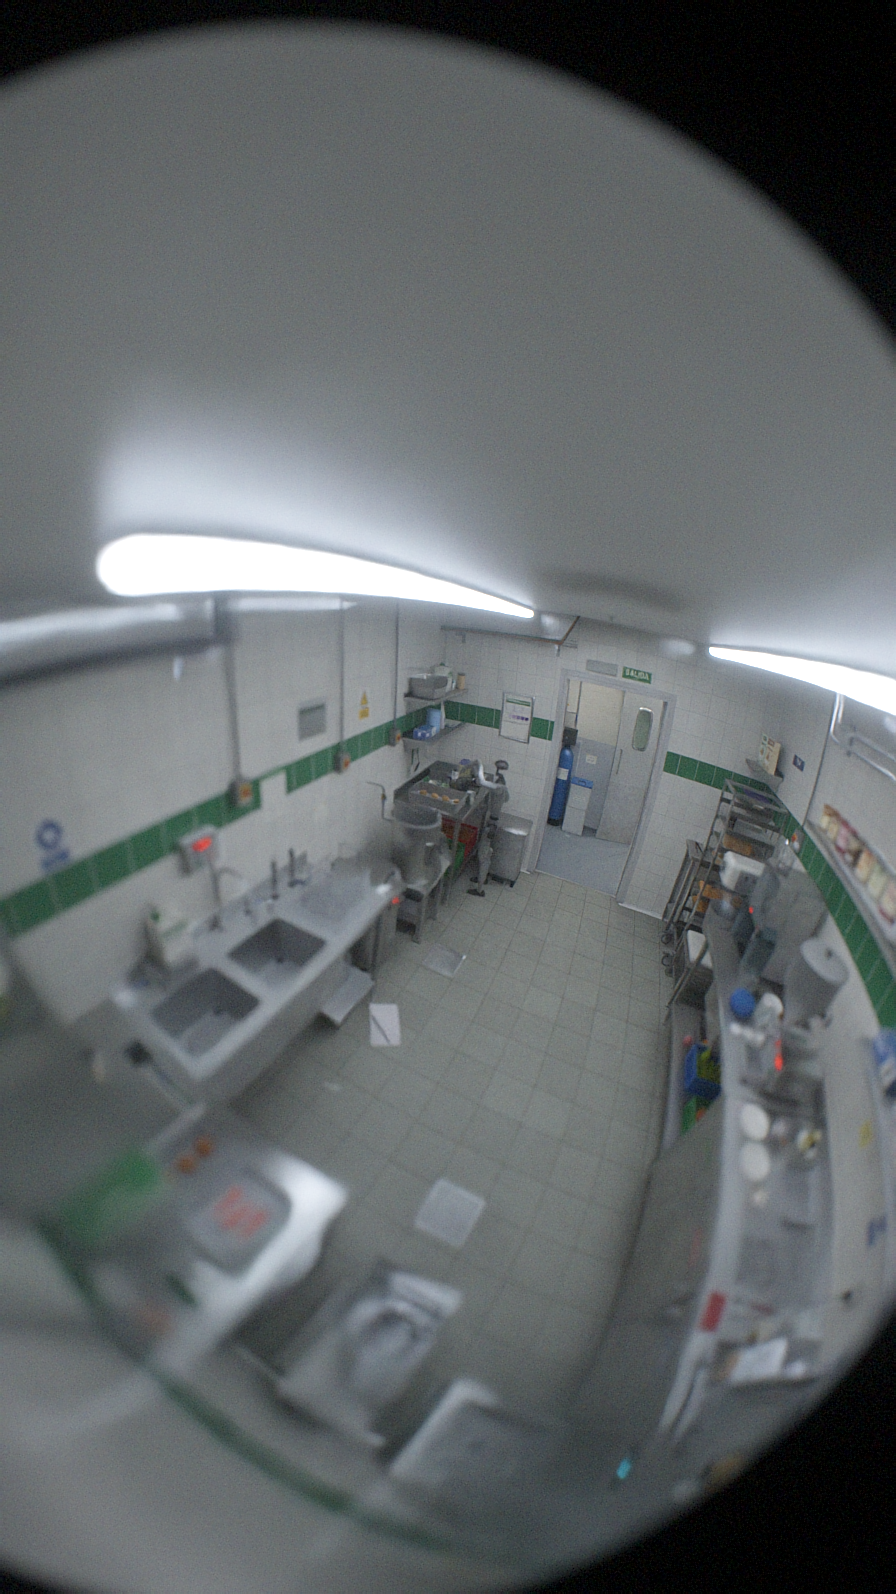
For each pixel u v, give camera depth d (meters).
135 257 0.074
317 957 2.244
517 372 0.156
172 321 0.126
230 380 0.198
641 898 3.599
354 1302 0.961
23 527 0.443
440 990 3.107
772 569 0.288
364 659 3.052
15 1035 0.737
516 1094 2.232
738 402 0.078
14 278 0.062
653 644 2.830
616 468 0.246
